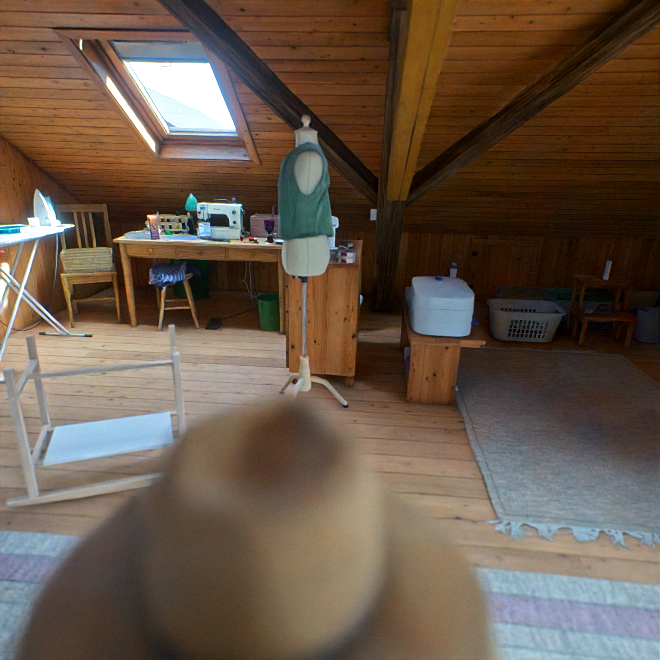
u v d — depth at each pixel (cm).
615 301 418.0
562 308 402.3
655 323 400.6
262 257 387.4
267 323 414.5
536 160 363.1
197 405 290.5
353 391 311.9
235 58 252.2
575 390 319.0
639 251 485.9
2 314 385.5
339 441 34.4
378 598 36.1
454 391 294.2
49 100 332.2
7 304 390.2
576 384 327.6
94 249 435.0
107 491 214.2
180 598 28.8
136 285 542.9
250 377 328.5
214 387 313.3
